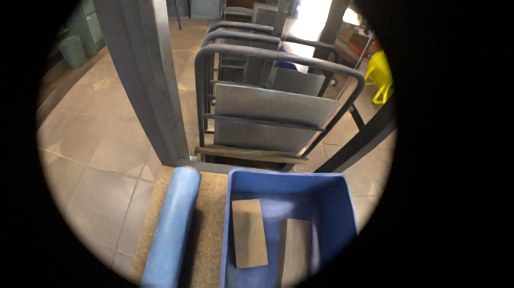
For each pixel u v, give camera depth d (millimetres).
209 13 1948
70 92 947
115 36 163
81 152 662
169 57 289
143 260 277
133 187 587
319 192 368
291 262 257
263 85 517
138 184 597
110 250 423
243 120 440
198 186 357
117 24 151
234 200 379
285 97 372
